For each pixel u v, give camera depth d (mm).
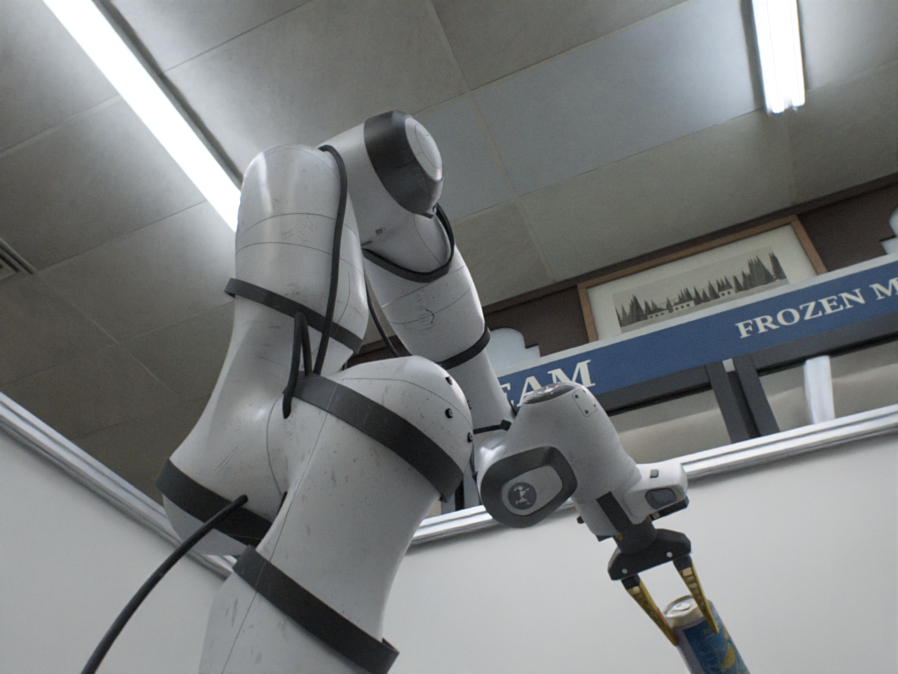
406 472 493
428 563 1798
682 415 2159
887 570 1378
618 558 901
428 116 3287
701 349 2099
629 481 859
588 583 1601
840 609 1371
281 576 445
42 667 1408
